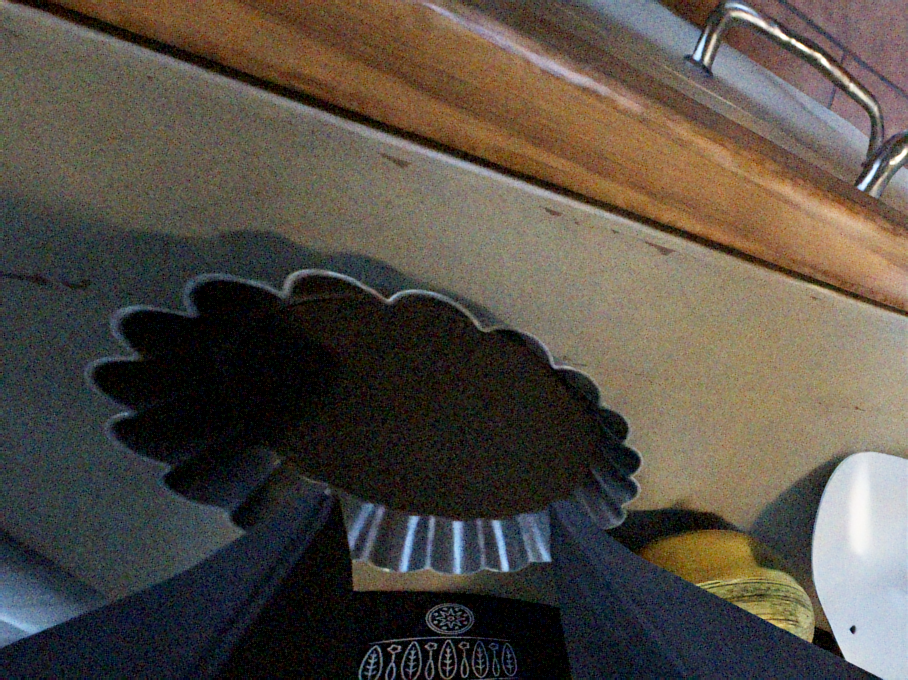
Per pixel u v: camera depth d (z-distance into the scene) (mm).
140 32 62
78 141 66
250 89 68
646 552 167
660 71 227
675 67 258
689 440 159
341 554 61
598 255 103
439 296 84
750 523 217
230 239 79
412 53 71
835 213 115
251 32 64
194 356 88
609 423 129
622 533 186
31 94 62
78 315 80
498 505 148
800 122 377
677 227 105
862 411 182
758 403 157
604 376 127
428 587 168
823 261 124
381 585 158
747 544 183
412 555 138
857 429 190
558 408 128
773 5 637
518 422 127
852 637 228
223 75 67
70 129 65
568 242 99
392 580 158
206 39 63
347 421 109
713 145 95
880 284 137
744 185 102
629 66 98
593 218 97
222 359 92
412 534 138
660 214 101
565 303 108
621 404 136
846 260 126
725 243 112
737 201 104
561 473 147
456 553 146
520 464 138
